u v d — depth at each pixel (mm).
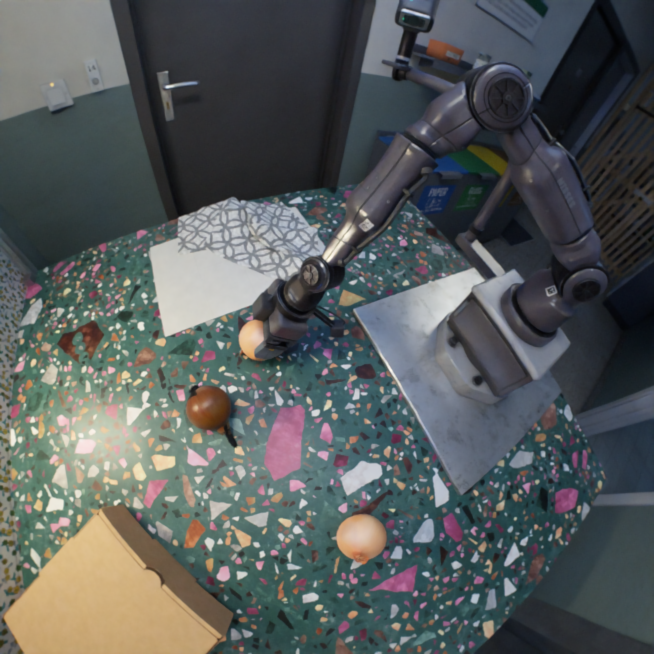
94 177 765
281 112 1023
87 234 929
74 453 360
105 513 276
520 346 393
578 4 705
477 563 357
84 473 347
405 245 761
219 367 501
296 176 1386
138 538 289
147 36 529
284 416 473
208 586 300
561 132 1691
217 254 640
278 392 494
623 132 1825
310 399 496
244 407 470
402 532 387
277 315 393
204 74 735
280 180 1363
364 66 871
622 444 1302
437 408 503
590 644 258
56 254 895
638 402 944
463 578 342
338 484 423
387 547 371
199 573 309
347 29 747
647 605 249
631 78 1317
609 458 1237
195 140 956
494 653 412
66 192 735
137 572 241
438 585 335
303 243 693
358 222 297
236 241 659
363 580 337
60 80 447
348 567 348
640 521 428
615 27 836
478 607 310
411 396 509
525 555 362
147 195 966
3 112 413
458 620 298
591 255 256
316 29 733
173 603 230
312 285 349
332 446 456
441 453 456
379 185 266
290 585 322
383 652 267
